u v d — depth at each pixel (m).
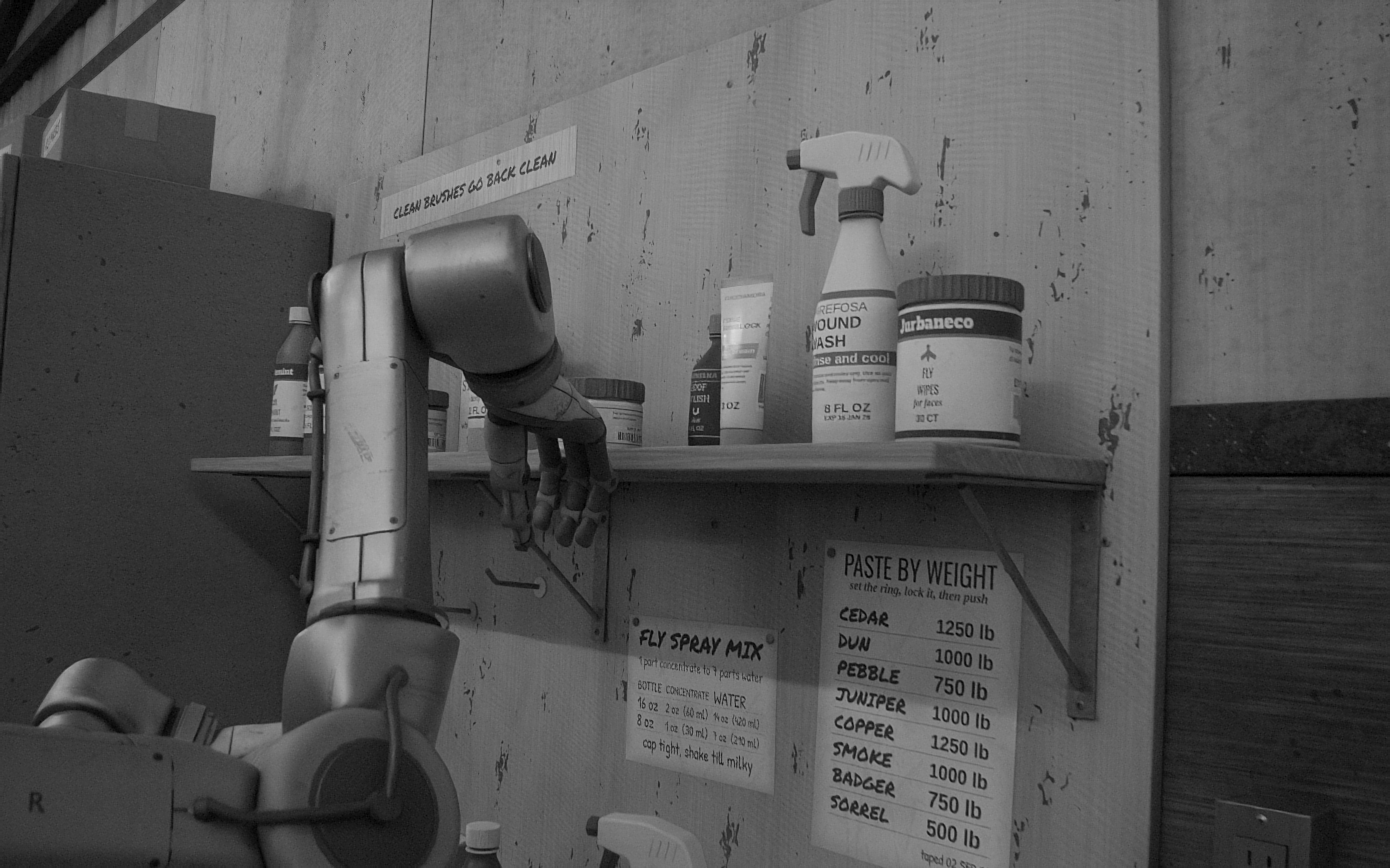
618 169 1.313
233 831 0.504
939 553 0.969
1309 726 0.766
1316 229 0.784
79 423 1.603
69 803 0.463
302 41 2.018
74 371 1.599
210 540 1.723
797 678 1.072
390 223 1.689
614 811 1.244
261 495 1.777
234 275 1.754
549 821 1.325
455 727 1.477
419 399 0.714
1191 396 0.843
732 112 1.185
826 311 0.895
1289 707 0.777
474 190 1.529
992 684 0.923
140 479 1.657
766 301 0.986
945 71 0.996
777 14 1.176
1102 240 0.881
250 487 1.766
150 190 1.672
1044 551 0.899
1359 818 0.738
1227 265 0.829
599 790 1.264
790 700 1.076
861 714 1.015
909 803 0.972
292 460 1.384
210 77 2.340
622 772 1.239
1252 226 0.817
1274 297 0.803
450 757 1.481
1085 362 0.885
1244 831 0.745
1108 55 0.885
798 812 1.060
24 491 1.553
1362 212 0.763
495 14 1.563
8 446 1.541
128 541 1.644
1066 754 0.873
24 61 3.651
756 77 1.164
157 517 1.672
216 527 1.729
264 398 1.783
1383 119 0.755
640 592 1.237
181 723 0.893
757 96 1.161
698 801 1.153
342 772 0.535
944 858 0.943
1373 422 0.747
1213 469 0.823
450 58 1.641
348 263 0.727
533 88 1.484
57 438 1.583
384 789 0.536
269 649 1.779
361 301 0.714
